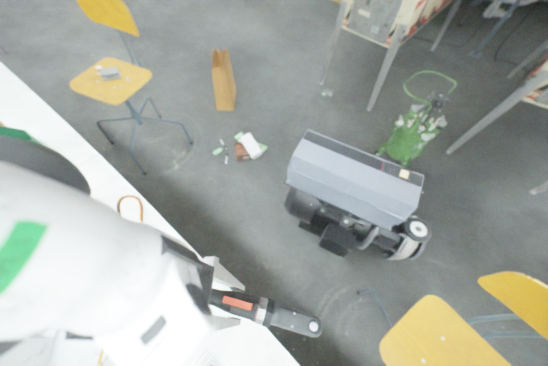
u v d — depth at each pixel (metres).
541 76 1.590
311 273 1.611
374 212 1.287
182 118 2.318
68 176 0.239
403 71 2.781
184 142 2.167
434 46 2.953
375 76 2.730
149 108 2.369
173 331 0.188
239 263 1.631
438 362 0.942
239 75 2.683
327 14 3.391
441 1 2.159
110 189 0.860
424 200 1.927
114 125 2.239
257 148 1.941
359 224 1.459
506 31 3.155
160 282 0.199
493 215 1.877
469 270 1.661
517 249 1.749
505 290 0.831
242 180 1.977
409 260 1.678
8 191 0.132
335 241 1.444
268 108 2.429
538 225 1.847
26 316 0.142
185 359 0.184
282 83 2.636
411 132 1.799
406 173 1.232
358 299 1.540
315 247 1.703
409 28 1.953
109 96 1.562
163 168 2.014
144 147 2.122
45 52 2.706
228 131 2.253
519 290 0.796
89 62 2.672
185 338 0.185
